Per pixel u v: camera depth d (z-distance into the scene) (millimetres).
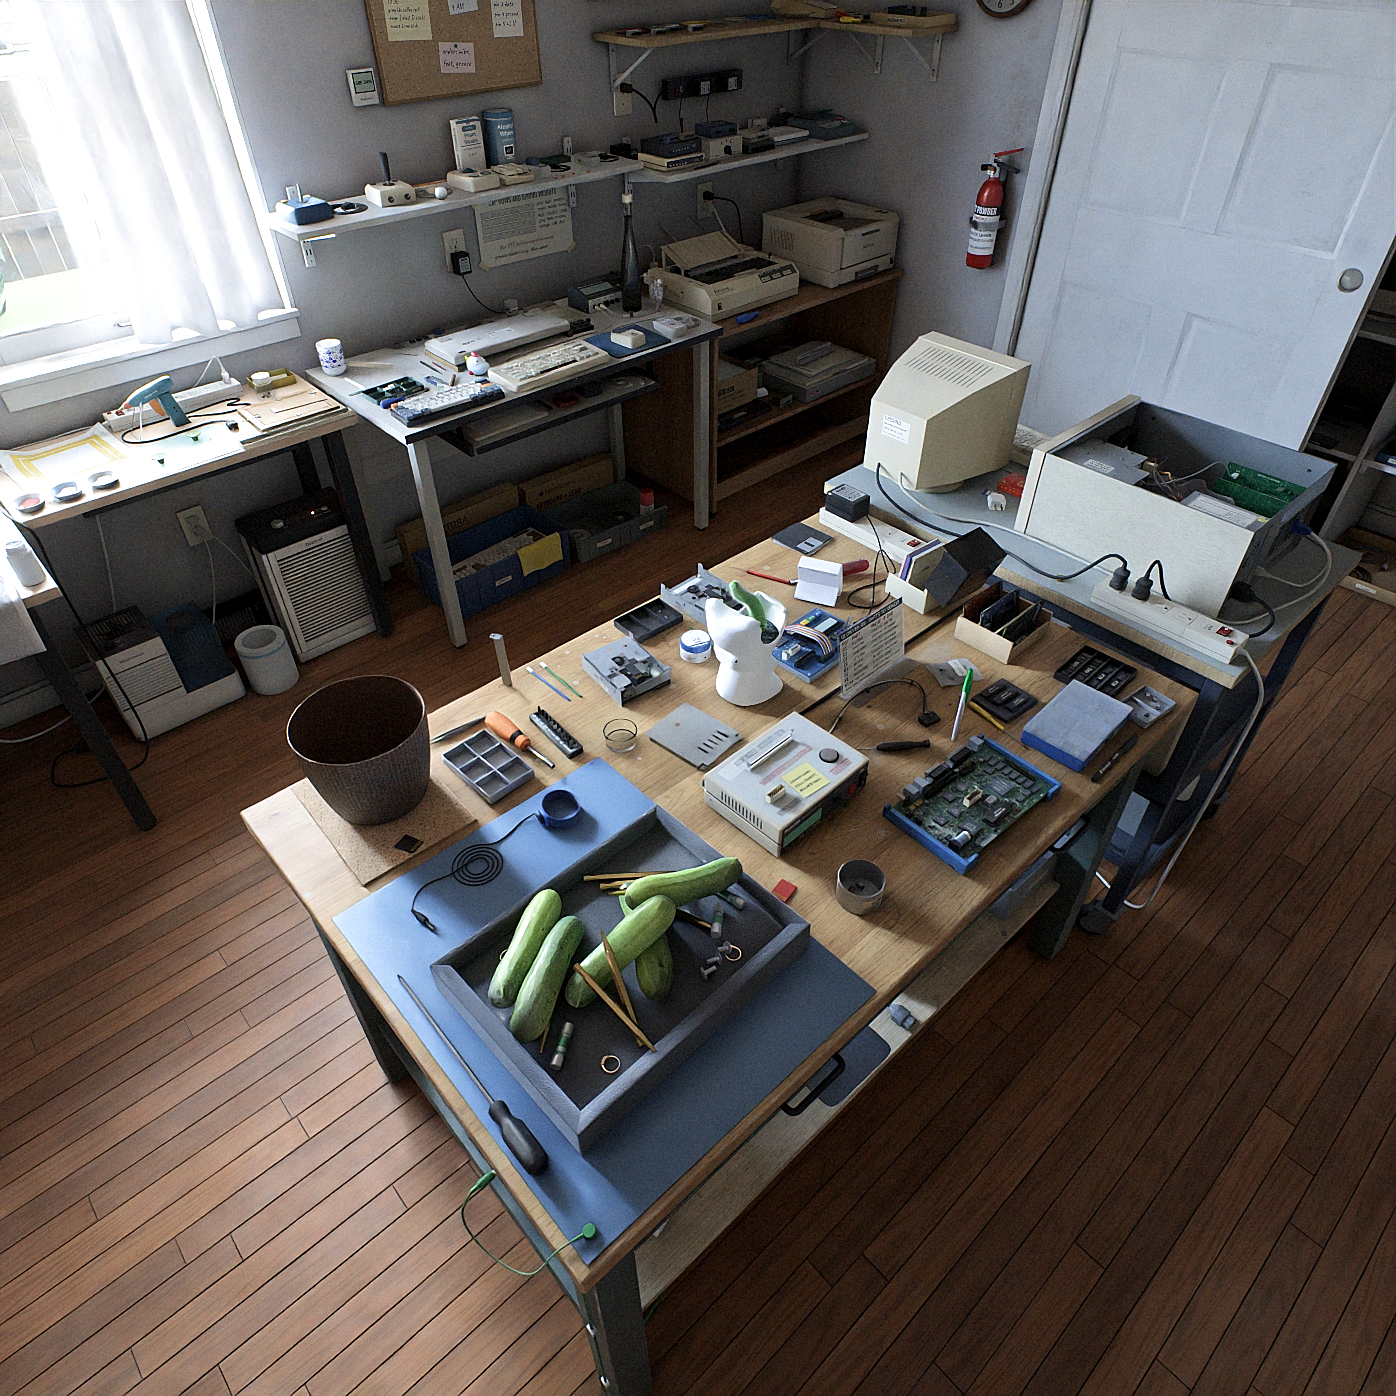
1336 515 3106
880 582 1846
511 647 2927
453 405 2476
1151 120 2720
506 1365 1511
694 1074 1088
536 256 3083
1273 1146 1765
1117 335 3068
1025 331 3297
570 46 2825
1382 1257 1622
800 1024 1134
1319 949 2088
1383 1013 1970
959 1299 1578
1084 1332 1541
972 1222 1668
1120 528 1746
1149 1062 1891
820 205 3489
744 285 3121
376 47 2460
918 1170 1736
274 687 2750
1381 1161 1743
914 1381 1492
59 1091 1858
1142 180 2808
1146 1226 1662
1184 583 1701
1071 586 1765
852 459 3861
